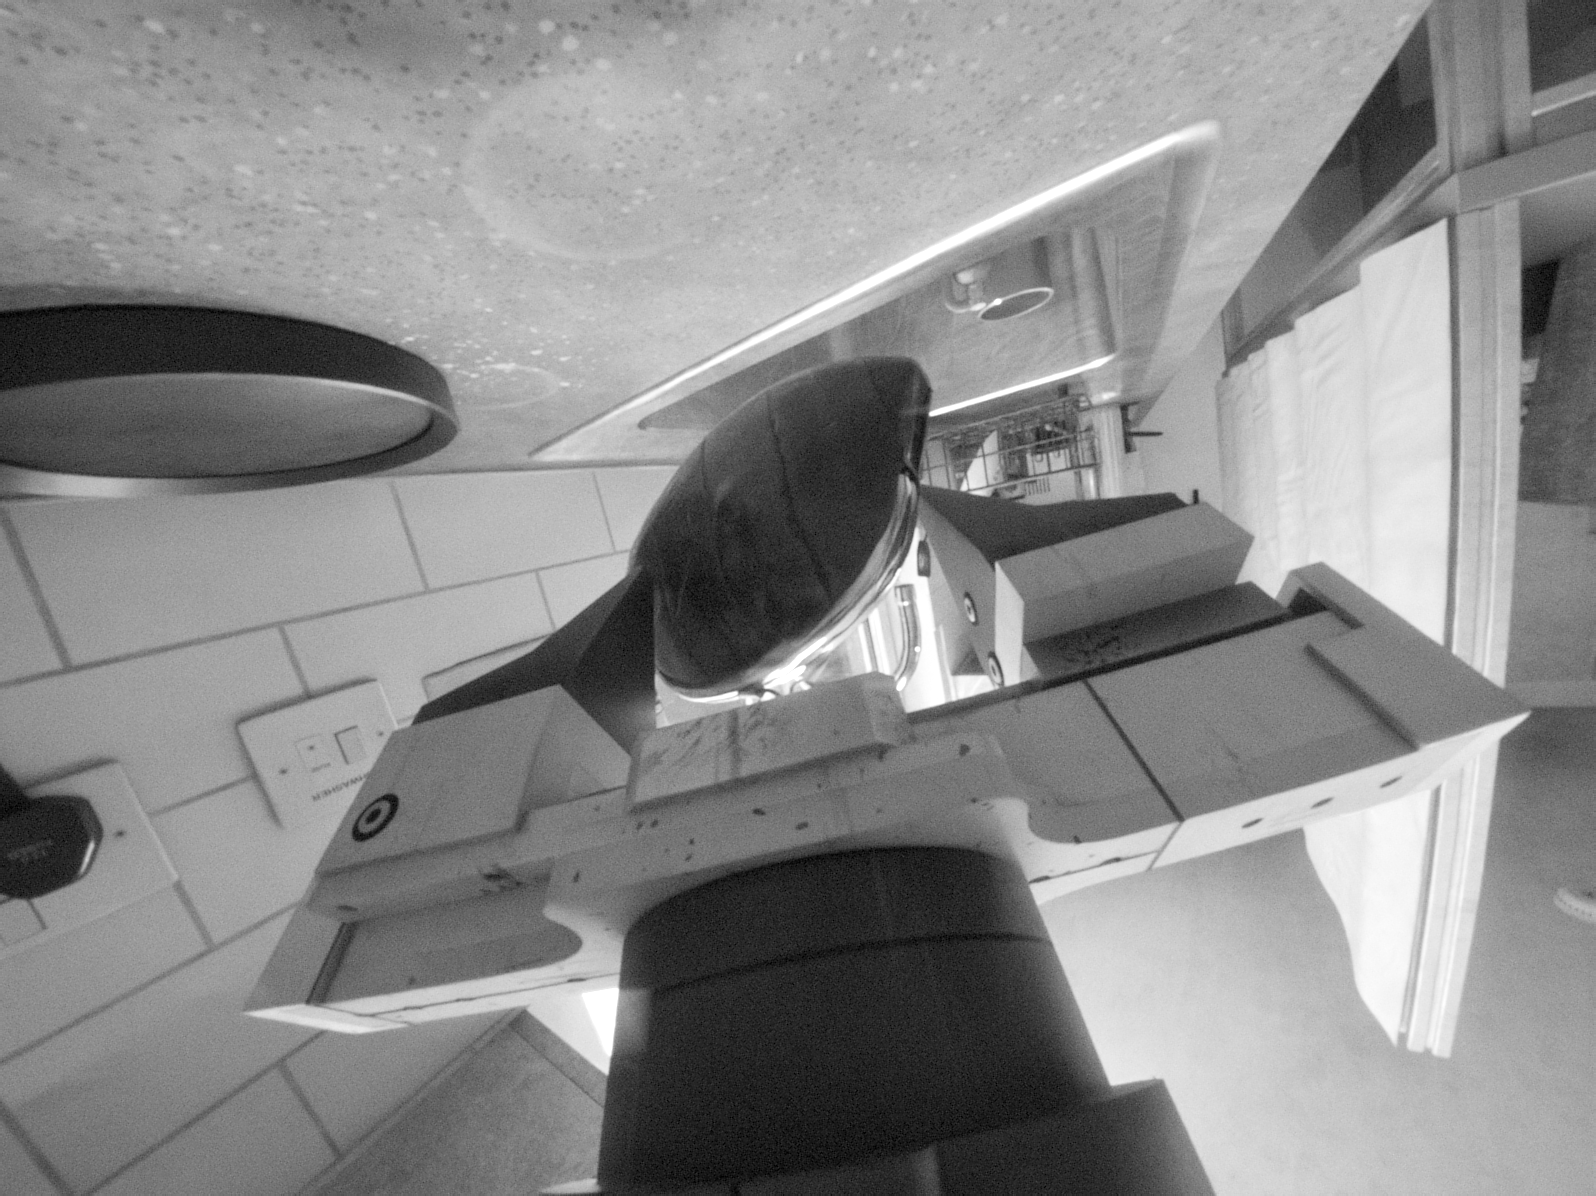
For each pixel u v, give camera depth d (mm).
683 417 480
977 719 75
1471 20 353
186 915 286
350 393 200
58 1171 228
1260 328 1042
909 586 542
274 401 189
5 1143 216
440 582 427
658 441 491
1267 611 74
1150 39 126
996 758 50
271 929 318
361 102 99
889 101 134
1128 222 229
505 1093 373
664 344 268
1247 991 1148
